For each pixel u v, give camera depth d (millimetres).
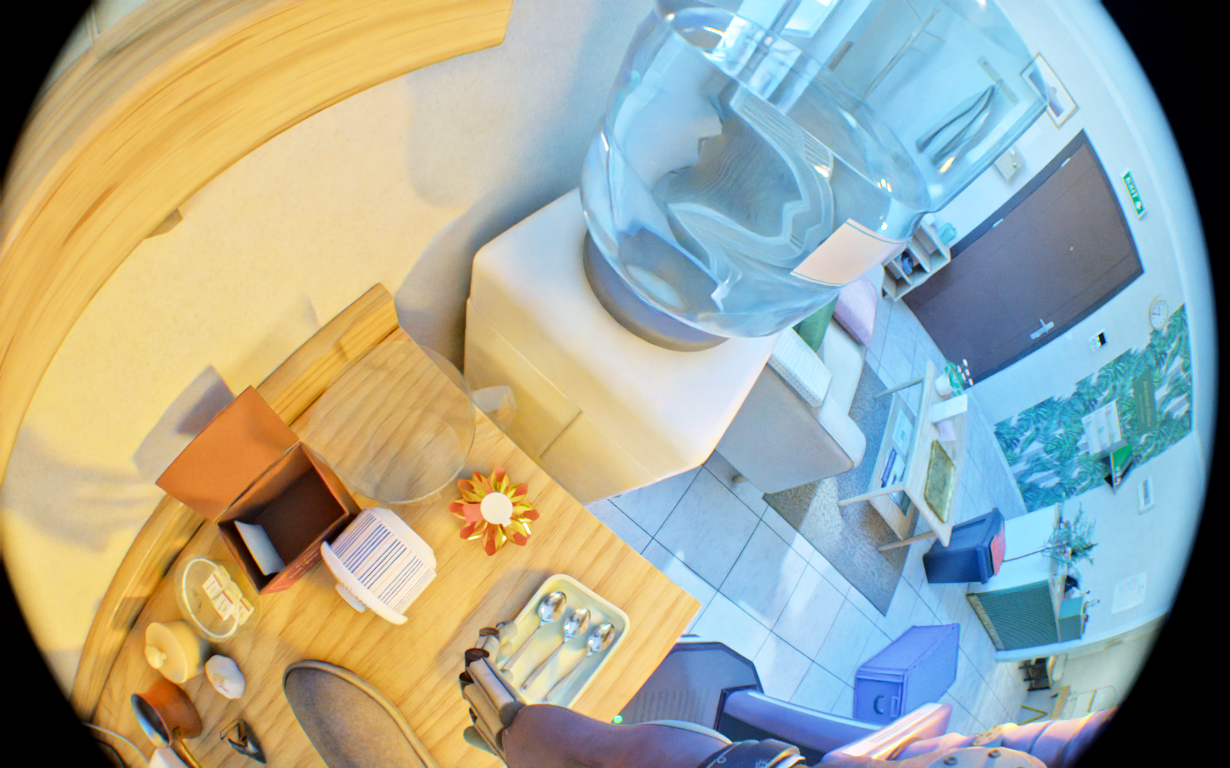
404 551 284
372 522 289
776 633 1289
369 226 317
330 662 263
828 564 1471
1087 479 1549
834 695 1221
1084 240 1031
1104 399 1248
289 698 209
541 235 435
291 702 206
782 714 695
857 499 1488
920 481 1253
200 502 218
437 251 449
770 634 1282
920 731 285
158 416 192
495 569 376
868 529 1600
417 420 410
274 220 216
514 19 243
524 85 330
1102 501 1288
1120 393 1070
